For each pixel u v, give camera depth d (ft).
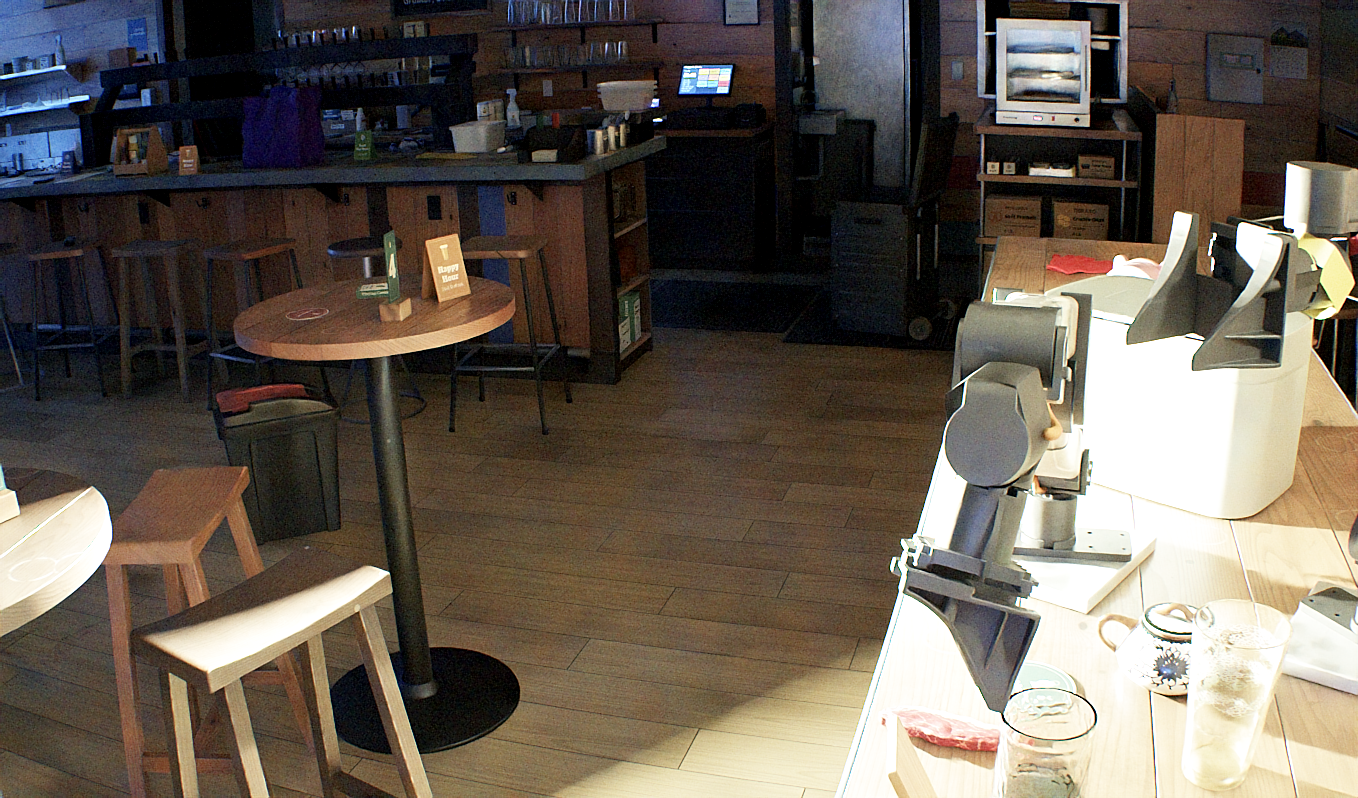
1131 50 23.504
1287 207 2.979
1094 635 3.987
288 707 10.007
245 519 8.561
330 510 13.477
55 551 4.910
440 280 9.050
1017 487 2.838
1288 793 3.025
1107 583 4.225
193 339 20.749
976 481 2.566
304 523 13.442
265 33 35.014
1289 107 22.751
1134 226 20.089
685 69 25.551
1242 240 2.861
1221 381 4.642
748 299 23.253
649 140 19.264
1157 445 4.941
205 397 18.685
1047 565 4.386
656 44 26.651
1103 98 23.664
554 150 17.159
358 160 18.762
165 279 20.595
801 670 10.407
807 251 20.589
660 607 11.630
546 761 9.235
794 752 9.231
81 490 5.601
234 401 12.896
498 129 19.002
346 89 20.156
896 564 3.001
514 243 16.338
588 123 18.959
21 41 32.266
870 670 10.344
